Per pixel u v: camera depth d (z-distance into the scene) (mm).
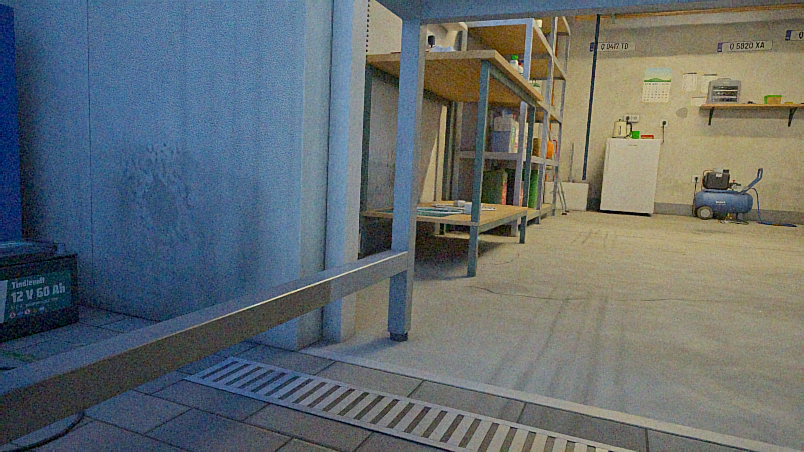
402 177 1198
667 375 1115
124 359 518
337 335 1215
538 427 860
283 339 1153
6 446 728
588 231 3909
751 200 5534
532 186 4412
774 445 836
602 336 1364
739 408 970
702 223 5191
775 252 3243
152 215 1275
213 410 861
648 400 985
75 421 793
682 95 6034
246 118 1139
